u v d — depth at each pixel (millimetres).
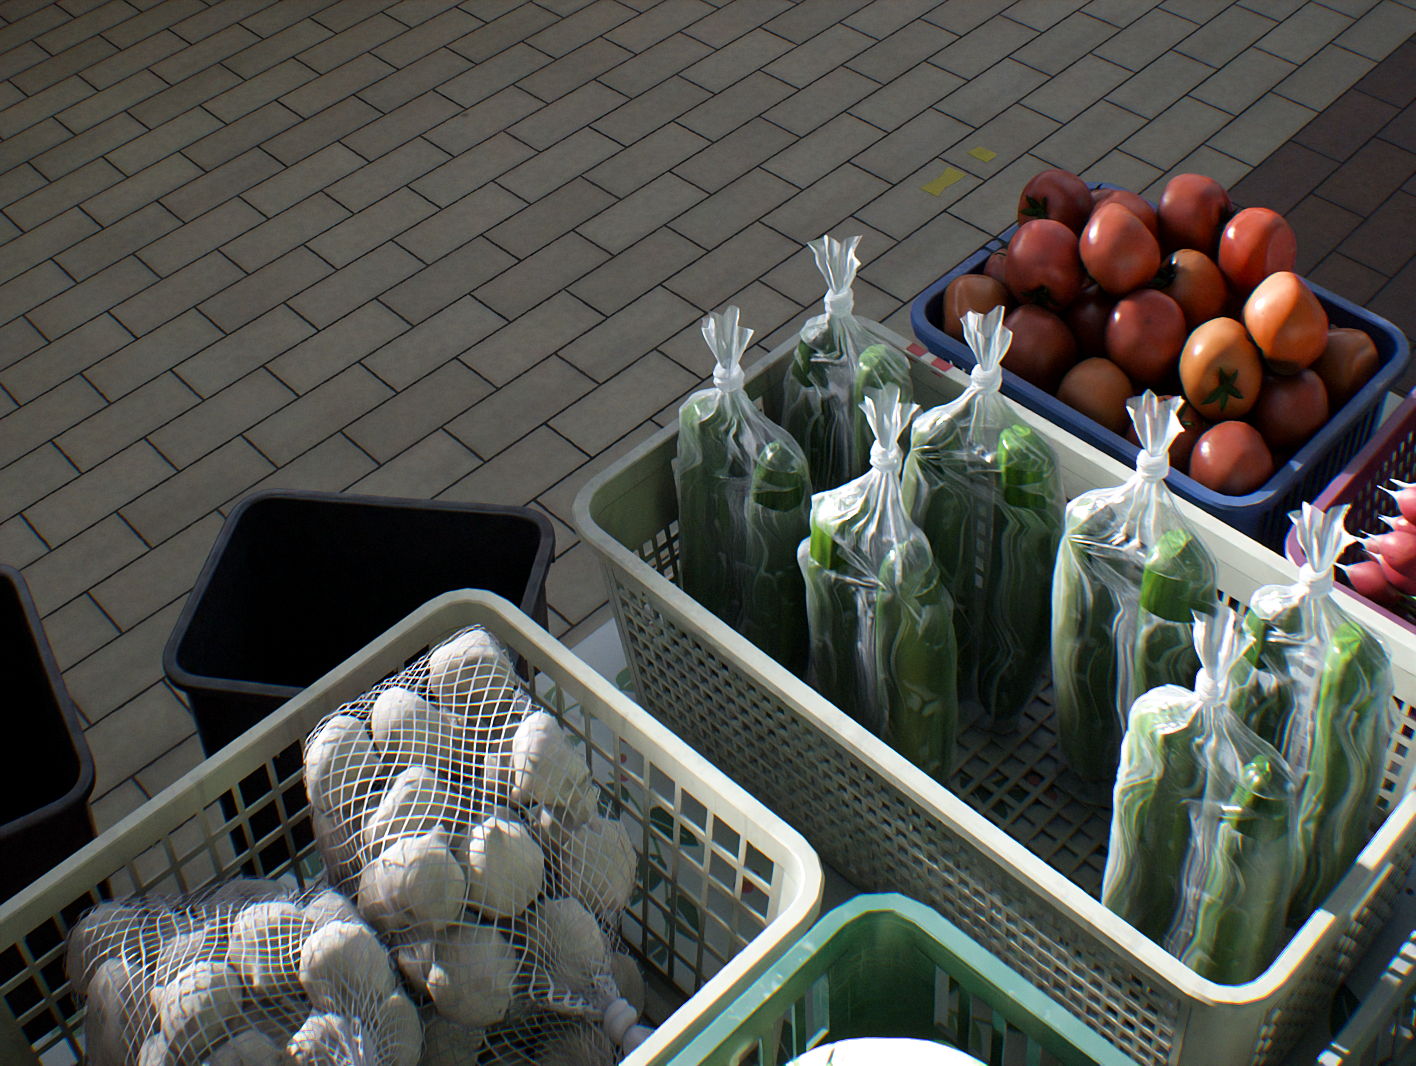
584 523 1275
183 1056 941
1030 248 1457
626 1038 995
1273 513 1343
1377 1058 1020
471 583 2240
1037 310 1456
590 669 1140
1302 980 1014
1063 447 1291
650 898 1143
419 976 1038
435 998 1013
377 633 2305
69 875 1047
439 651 1123
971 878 1086
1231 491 1318
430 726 1082
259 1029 993
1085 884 1189
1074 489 1293
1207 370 1355
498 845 1018
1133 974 993
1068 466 1292
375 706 1097
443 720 1091
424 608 1194
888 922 869
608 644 1409
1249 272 1435
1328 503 1289
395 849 1010
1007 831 1232
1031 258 1455
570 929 1025
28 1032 2001
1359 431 1410
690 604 1205
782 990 840
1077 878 1194
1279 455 1403
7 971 1952
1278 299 1339
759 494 1237
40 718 2270
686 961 1132
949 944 847
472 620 1201
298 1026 950
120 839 1066
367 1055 940
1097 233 1435
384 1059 985
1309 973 1017
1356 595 1218
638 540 1339
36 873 1920
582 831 1065
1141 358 1408
